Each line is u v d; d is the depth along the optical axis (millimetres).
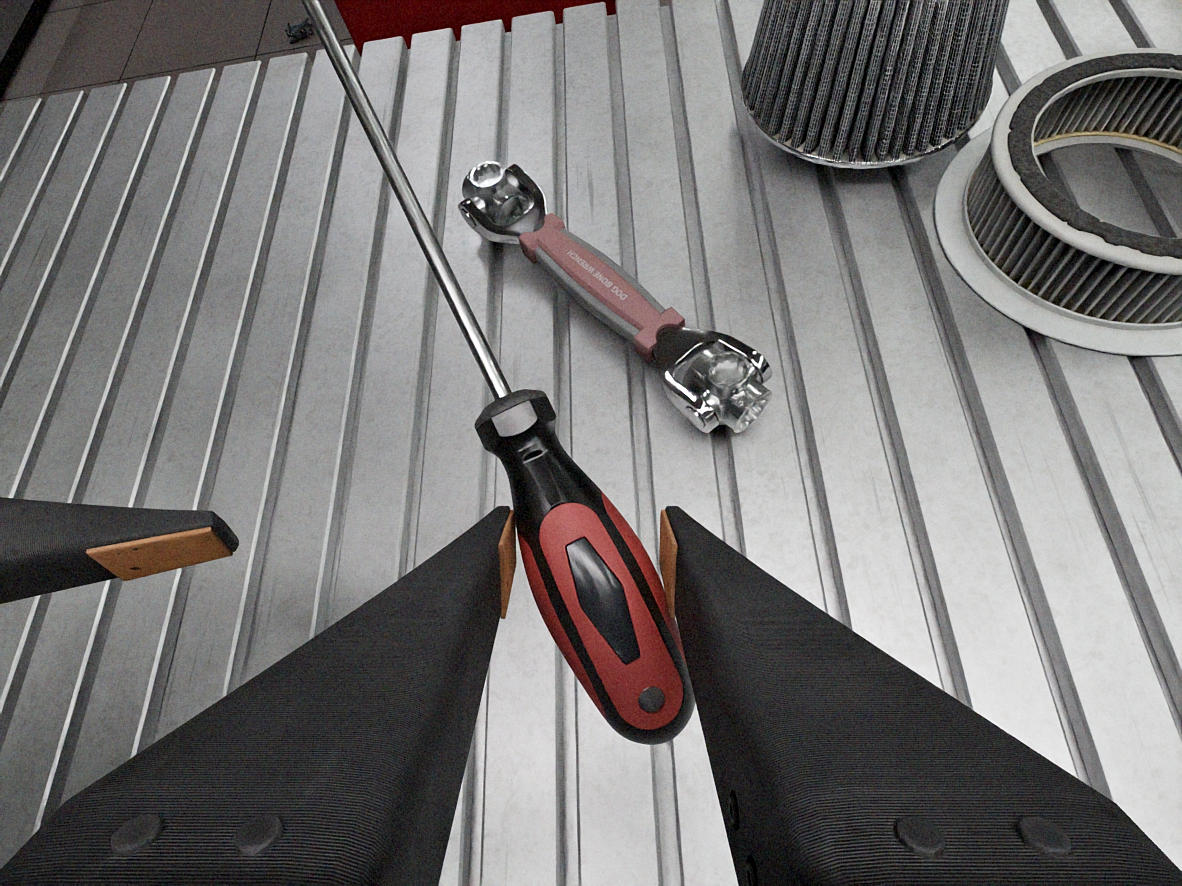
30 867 64
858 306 404
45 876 62
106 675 361
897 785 73
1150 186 397
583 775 305
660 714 150
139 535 146
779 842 70
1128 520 317
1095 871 62
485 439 165
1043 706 289
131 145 565
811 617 111
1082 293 352
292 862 64
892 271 397
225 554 161
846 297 394
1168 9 454
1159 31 447
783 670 95
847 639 104
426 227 172
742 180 445
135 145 564
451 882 294
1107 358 353
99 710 353
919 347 373
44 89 2083
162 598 376
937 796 71
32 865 64
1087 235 328
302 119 545
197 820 68
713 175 451
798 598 118
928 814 69
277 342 445
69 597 385
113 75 2058
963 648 304
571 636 152
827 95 386
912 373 366
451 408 402
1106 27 456
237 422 422
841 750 78
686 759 301
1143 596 305
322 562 371
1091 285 343
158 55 2068
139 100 592
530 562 157
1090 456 335
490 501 384
